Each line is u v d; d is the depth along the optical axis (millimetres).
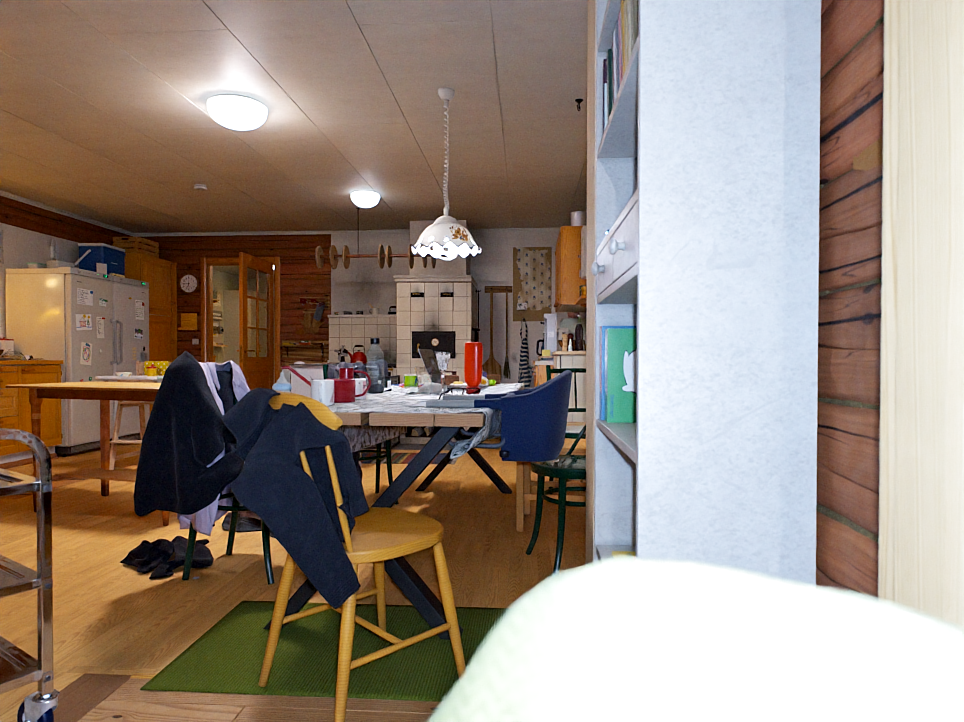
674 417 1063
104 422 4193
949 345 550
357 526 1771
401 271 7579
